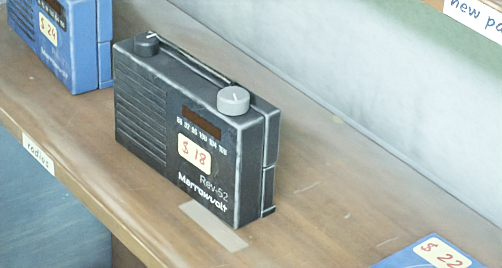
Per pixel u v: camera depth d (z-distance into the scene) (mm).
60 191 1561
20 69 1217
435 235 966
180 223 1012
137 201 1035
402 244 999
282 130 1139
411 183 1074
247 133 957
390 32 1073
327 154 1108
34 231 1565
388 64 1089
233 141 960
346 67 1142
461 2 595
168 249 982
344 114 1167
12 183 1504
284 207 1036
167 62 1029
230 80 995
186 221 1014
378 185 1069
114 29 1297
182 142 1019
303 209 1035
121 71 1057
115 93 1079
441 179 1078
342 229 1013
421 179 1079
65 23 1141
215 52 1262
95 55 1165
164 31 1296
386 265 932
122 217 1015
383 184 1071
